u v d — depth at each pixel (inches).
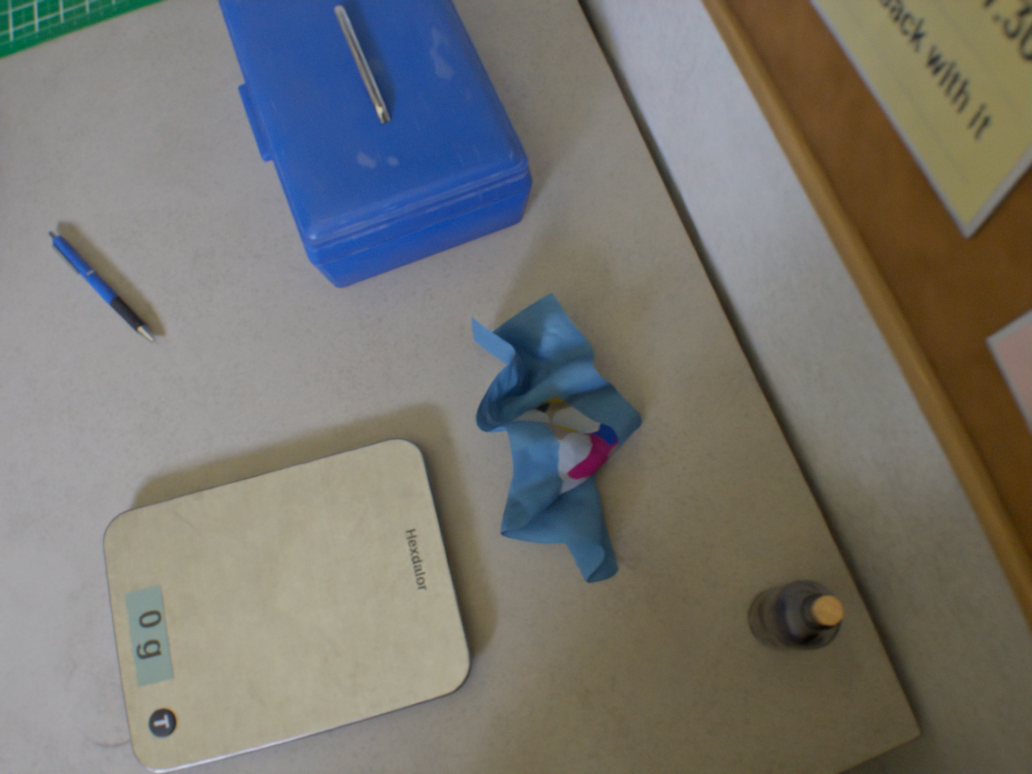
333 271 22.27
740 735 19.71
